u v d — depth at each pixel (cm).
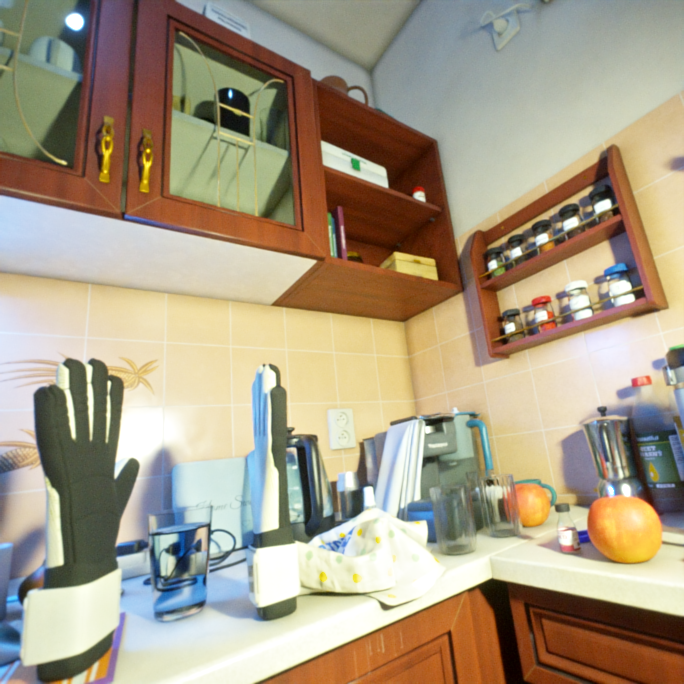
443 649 54.5
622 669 46.8
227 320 106.4
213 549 86.4
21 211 64.4
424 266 124.1
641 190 84.4
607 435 73.1
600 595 46.7
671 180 80.0
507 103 114.5
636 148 85.6
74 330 85.5
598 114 93.3
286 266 93.7
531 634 56.0
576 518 77.1
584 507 86.9
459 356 122.6
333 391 119.8
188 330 99.7
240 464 97.7
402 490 83.3
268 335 112.3
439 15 140.5
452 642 55.1
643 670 45.1
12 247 73.3
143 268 86.4
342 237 113.5
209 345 101.8
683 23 80.5
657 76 83.7
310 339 120.0
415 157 141.4
